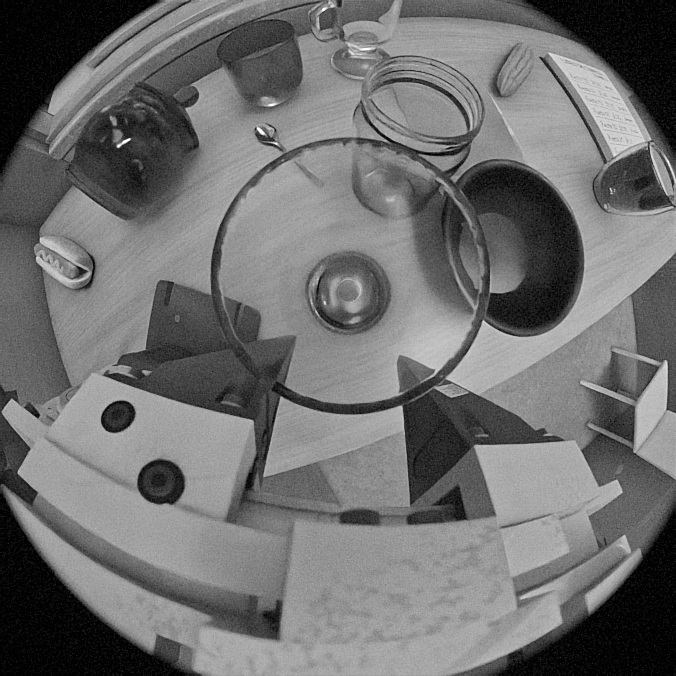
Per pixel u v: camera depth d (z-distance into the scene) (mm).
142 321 250
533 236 223
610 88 162
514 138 215
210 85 213
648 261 225
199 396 52
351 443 262
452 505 52
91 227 237
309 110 220
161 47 132
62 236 238
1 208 129
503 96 208
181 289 235
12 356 167
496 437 58
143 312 249
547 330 189
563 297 195
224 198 233
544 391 1144
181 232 238
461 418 71
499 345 247
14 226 178
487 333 245
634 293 1025
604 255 229
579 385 1137
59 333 256
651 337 943
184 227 237
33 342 213
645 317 970
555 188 173
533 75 197
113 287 246
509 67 173
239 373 68
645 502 532
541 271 224
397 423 258
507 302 232
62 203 231
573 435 1177
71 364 261
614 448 993
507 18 167
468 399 81
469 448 53
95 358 258
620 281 232
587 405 1153
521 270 234
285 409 258
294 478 908
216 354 76
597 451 1084
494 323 189
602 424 1169
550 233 208
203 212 235
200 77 211
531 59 163
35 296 228
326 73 212
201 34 142
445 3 158
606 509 706
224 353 79
